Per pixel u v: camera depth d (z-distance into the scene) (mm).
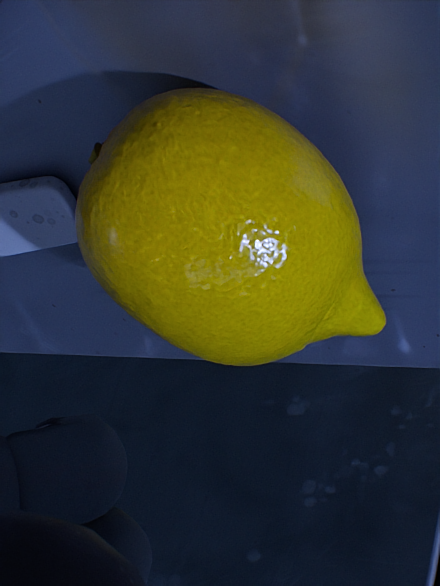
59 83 320
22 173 350
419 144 296
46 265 377
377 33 277
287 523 557
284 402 611
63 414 654
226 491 581
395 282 333
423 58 278
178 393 638
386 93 289
